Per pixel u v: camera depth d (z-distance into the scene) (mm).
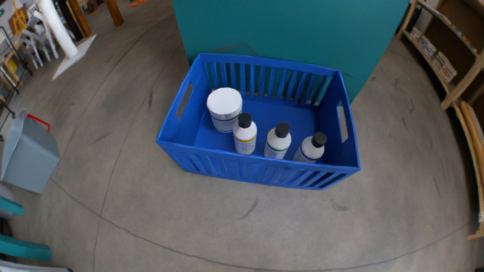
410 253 294
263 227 395
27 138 270
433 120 563
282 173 460
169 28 914
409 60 844
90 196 408
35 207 327
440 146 484
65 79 774
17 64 965
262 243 374
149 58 749
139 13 1200
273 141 385
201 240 376
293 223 397
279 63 425
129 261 325
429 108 605
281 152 406
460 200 325
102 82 688
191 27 400
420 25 876
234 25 387
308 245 365
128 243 352
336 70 403
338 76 402
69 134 531
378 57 361
